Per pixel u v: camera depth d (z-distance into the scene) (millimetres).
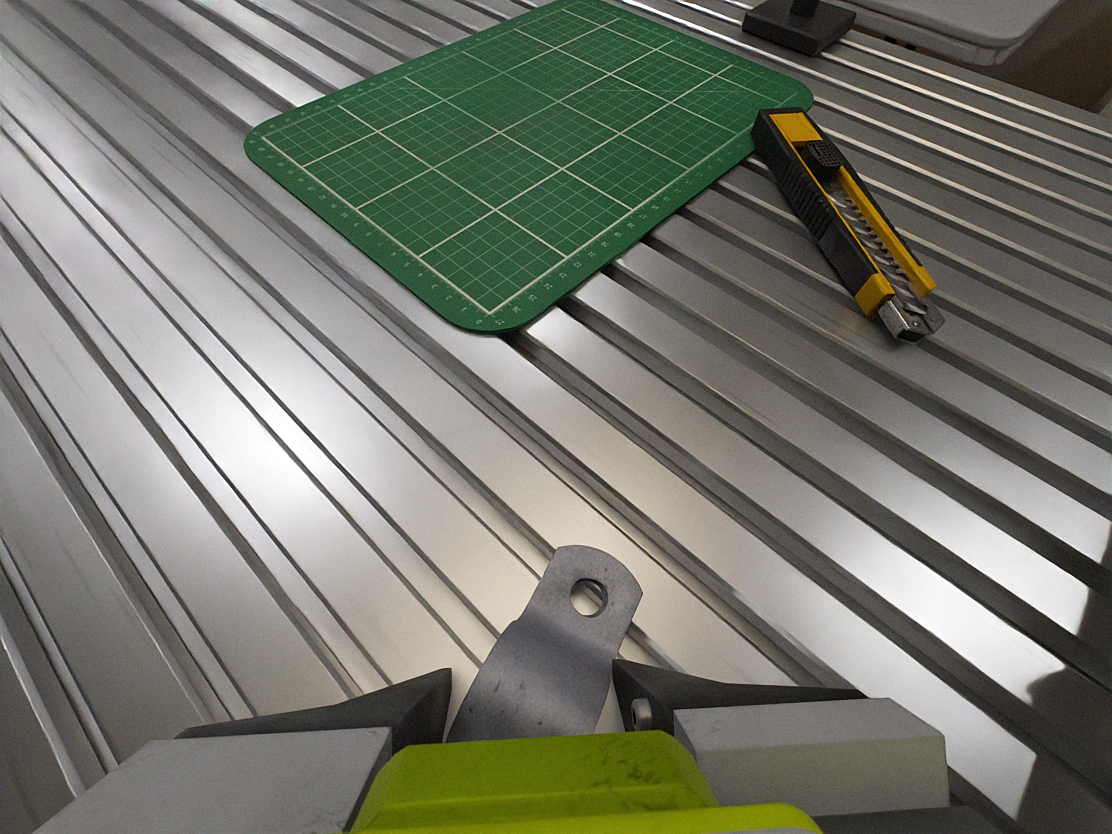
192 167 266
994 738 138
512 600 154
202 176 262
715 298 224
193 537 162
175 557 159
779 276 232
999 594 161
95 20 377
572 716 115
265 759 71
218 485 185
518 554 174
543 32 354
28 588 154
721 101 309
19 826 124
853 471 180
